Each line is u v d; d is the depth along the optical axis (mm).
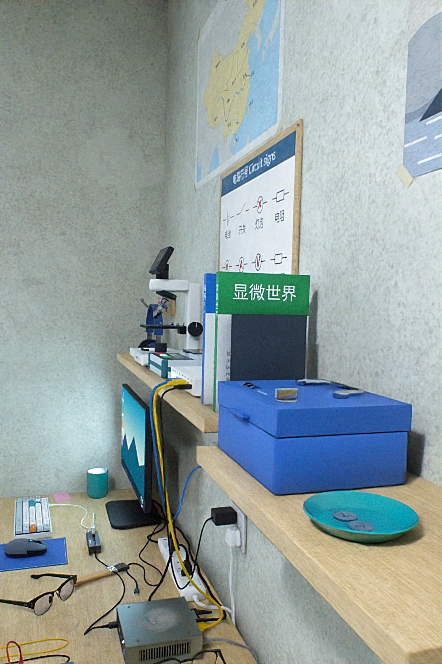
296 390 601
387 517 505
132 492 2010
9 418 1931
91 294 1989
